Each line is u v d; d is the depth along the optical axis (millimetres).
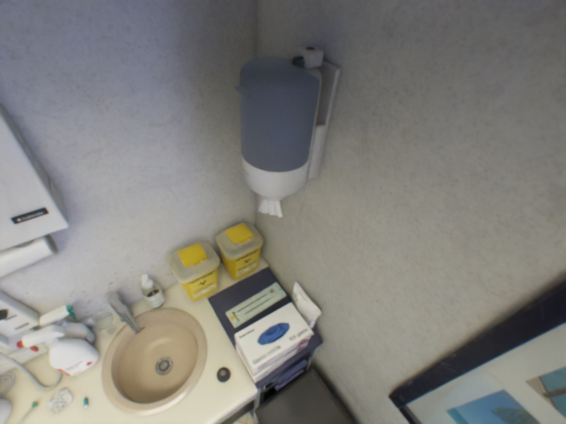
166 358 1121
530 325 406
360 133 565
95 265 914
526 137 347
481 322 494
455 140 417
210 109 791
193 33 645
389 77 467
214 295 1170
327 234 803
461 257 480
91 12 529
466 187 429
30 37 507
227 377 967
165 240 1018
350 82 538
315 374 1117
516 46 324
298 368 1036
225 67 738
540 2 297
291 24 610
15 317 821
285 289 1242
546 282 388
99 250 885
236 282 1229
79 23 530
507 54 333
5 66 513
